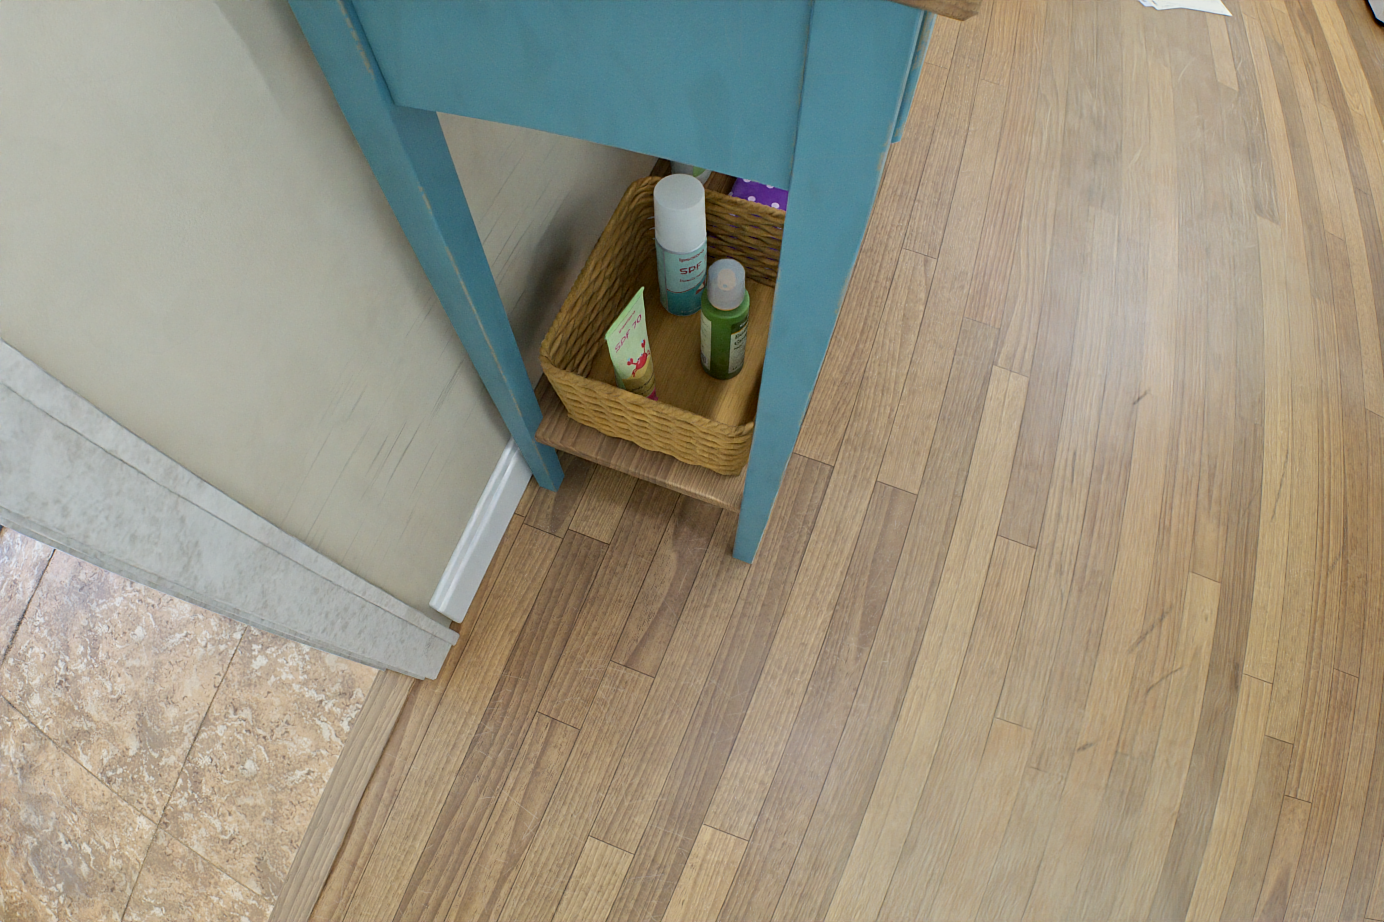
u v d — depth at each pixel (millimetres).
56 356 301
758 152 321
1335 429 912
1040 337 1003
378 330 564
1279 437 916
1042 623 856
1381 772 718
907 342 1013
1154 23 1276
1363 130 1154
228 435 441
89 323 314
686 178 688
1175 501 897
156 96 300
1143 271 1035
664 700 861
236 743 870
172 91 307
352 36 331
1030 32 1261
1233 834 728
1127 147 1135
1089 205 1088
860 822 791
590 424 789
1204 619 835
